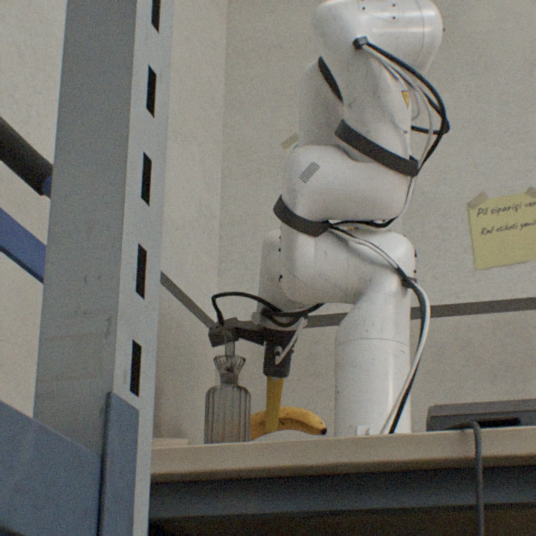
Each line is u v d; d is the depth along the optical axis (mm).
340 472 1488
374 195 1719
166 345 2116
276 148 2432
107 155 688
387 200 1726
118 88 700
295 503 1496
